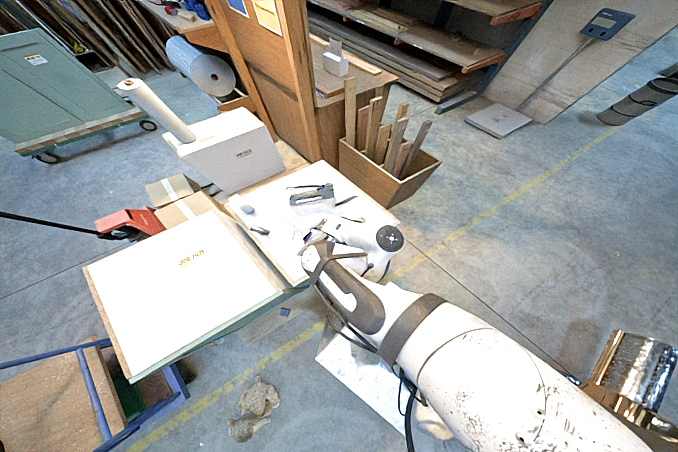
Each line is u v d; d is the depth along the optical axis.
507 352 0.161
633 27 1.560
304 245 0.775
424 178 1.512
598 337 1.380
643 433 0.133
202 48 1.541
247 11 0.993
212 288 0.738
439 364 0.168
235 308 0.707
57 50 1.612
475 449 0.133
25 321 1.434
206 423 1.186
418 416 0.361
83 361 0.844
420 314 0.208
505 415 0.128
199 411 1.210
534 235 1.726
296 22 0.778
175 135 1.191
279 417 1.197
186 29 1.172
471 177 2.013
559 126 2.352
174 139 1.284
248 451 1.132
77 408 0.852
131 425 0.812
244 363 1.318
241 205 0.790
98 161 2.124
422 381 0.176
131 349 0.653
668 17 1.441
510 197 1.903
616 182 1.980
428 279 1.560
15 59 1.550
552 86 2.096
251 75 1.556
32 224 1.787
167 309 0.707
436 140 2.252
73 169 2.075
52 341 1.378
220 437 1.158
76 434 0.816
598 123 2.373
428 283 1.546
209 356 1.336
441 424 0.328
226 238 0.828
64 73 1.724
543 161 2.106
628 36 1.601
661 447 0.125
